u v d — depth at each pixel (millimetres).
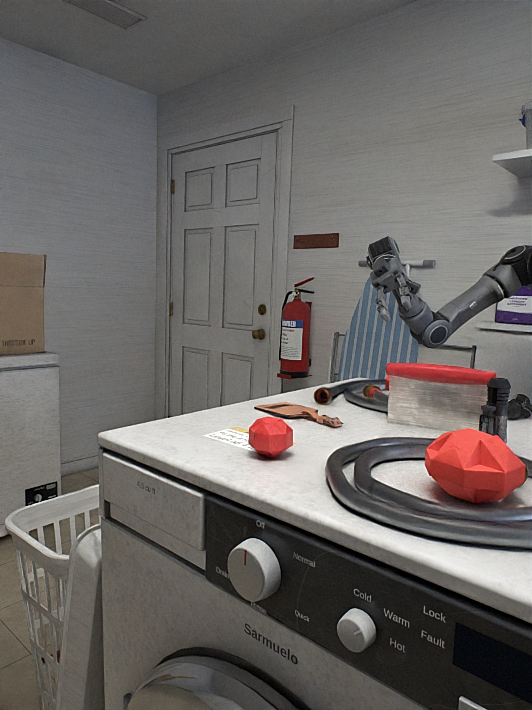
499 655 379
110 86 3129
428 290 2242
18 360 2295
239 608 577
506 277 1457
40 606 1182
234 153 2957
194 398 3361
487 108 2026
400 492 502
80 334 3167
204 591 617
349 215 2479
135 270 3409
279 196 2744
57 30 2553
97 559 784
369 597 452
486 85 2022
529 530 429
